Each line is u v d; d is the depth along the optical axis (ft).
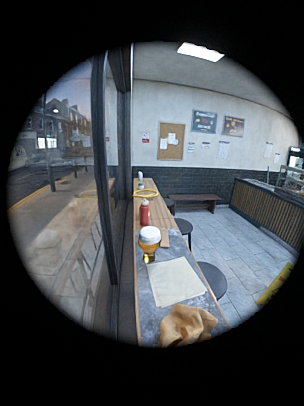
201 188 11.436
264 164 11.782
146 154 9.667
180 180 10.838
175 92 8.537
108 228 2.539
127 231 5.401
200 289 1.708
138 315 1.375
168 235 2.844
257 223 9.350
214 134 10.012
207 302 1.537
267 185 10.324
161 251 2.394
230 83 7.326
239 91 8.238
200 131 9.700
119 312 2.573
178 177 10.718
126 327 2.285
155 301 1.543
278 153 11.667
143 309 1.443
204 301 1.551
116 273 2.982
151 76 7.495
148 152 9.644
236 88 7.865
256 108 9.795
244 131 10.328
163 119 9.042
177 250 2.435
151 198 4.811
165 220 3.426
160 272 1.963
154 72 6.988
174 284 1.779
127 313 2.571
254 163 11.540
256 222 9.444
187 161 10.390
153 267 2.045
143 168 9.978
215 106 9.281
